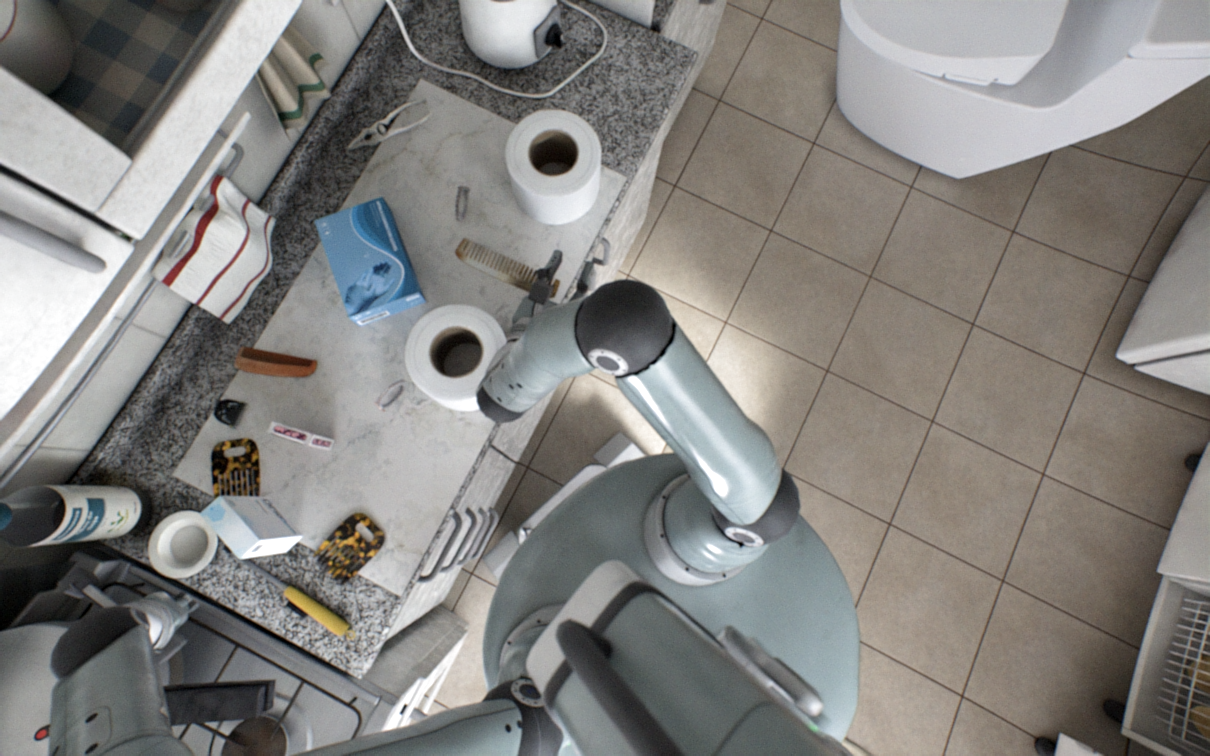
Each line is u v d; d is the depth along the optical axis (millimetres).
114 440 1076
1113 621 1915
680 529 920
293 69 1049
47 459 1007
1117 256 2114
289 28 1004
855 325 2070
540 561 1012
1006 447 2002
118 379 1050
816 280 2097
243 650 1089
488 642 994
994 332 2068
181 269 964
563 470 1982
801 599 1001
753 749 255
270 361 1139
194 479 1108
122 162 516
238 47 565
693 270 2102
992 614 1913
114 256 548
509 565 1026
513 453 1692
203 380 1141
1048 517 1965
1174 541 1848
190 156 570
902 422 2014
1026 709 1870
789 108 2208
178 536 1089
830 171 2167
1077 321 2075
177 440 1122
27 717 874
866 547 1945
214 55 547
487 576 1925
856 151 2180
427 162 1216
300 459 1114
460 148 1221
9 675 885
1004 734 1858
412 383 1139
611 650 330
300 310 1162
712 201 2146
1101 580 1934
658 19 1276
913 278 2100
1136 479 1987
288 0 592
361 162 1218
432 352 1053
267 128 1090
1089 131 1826
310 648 1062
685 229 2128
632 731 246
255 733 1044
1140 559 1947
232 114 878
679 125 2195
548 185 1094
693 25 1594
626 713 253
